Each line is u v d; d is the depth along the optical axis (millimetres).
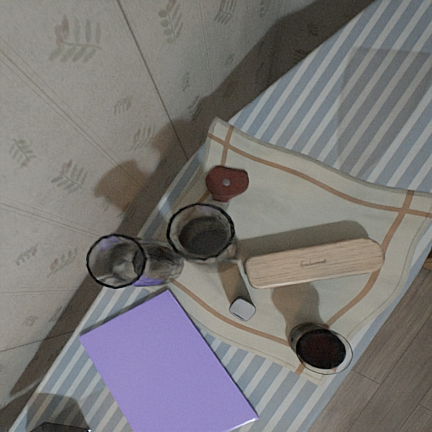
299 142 562
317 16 803
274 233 554
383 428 1185
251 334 544
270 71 1071
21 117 370
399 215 510
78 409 606
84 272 748
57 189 497
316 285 528
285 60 999
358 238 485
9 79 333
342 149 543
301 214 547
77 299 803
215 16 595
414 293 1210
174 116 683
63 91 400
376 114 536
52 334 797
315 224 540
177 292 584
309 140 558
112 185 630
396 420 1178
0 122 352
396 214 511
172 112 665
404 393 1182
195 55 614
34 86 362
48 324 745
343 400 1227
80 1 350
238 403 527
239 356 546
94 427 594
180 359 558
